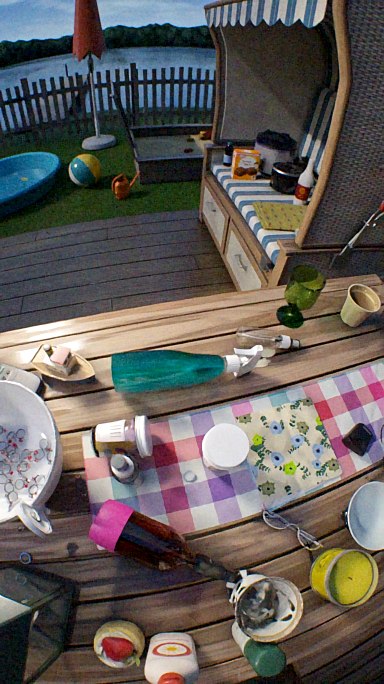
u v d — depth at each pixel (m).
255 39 1.143
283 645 0.312
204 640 0.322
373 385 0.605
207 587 0.378
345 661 0.427
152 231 2.101
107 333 0.661
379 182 0.841
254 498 0.468
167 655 0.248
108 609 0.346
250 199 1.493
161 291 1.748
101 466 0.490
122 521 0.375
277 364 0.632
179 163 2.456
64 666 0.274
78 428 0.530
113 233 2.078
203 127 3.169
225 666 0.293
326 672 0.415
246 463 0.504
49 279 1.782
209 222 1.954
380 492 0.416
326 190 0.848
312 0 0.427
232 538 0.427
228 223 1.630
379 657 0.416
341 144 0.710
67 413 0.545
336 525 0.434
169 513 0.449
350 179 0.821
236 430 0.443
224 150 1.730
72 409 0.551
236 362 0.564
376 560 0.388
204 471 0.495
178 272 1.847
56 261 1.883
